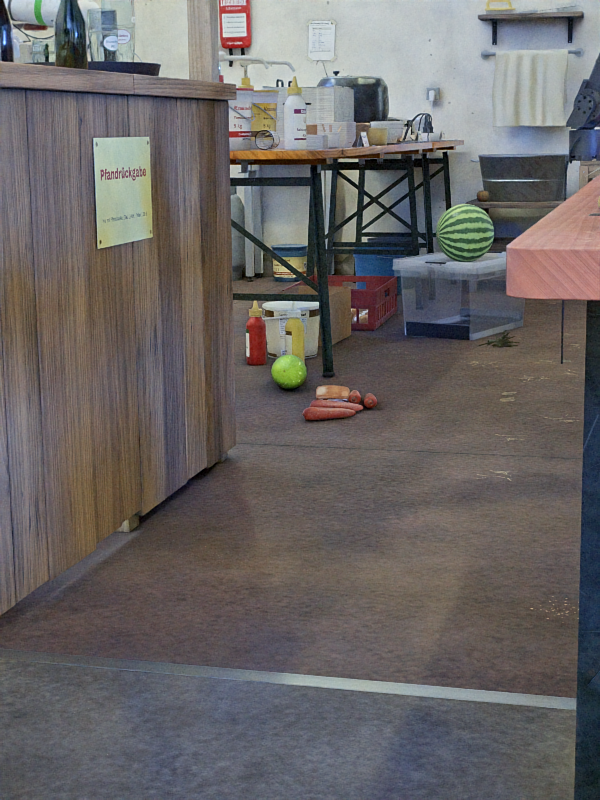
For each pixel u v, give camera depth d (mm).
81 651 2278
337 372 4863
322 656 2244
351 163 6893
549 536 2885
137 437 2927
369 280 6410
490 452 3637
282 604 2492
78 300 2608
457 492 3242
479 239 5661
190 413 3250
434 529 2946
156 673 2182
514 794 1771
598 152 2637
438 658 2229
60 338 2531
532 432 3869
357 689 2106
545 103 7379
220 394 3464
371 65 7680
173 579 2639
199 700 2076
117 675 2176
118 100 2763
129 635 2348
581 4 7347
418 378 4726
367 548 2818
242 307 6682
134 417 2906
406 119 7455
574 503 3135
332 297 5454
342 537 2896
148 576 2658
